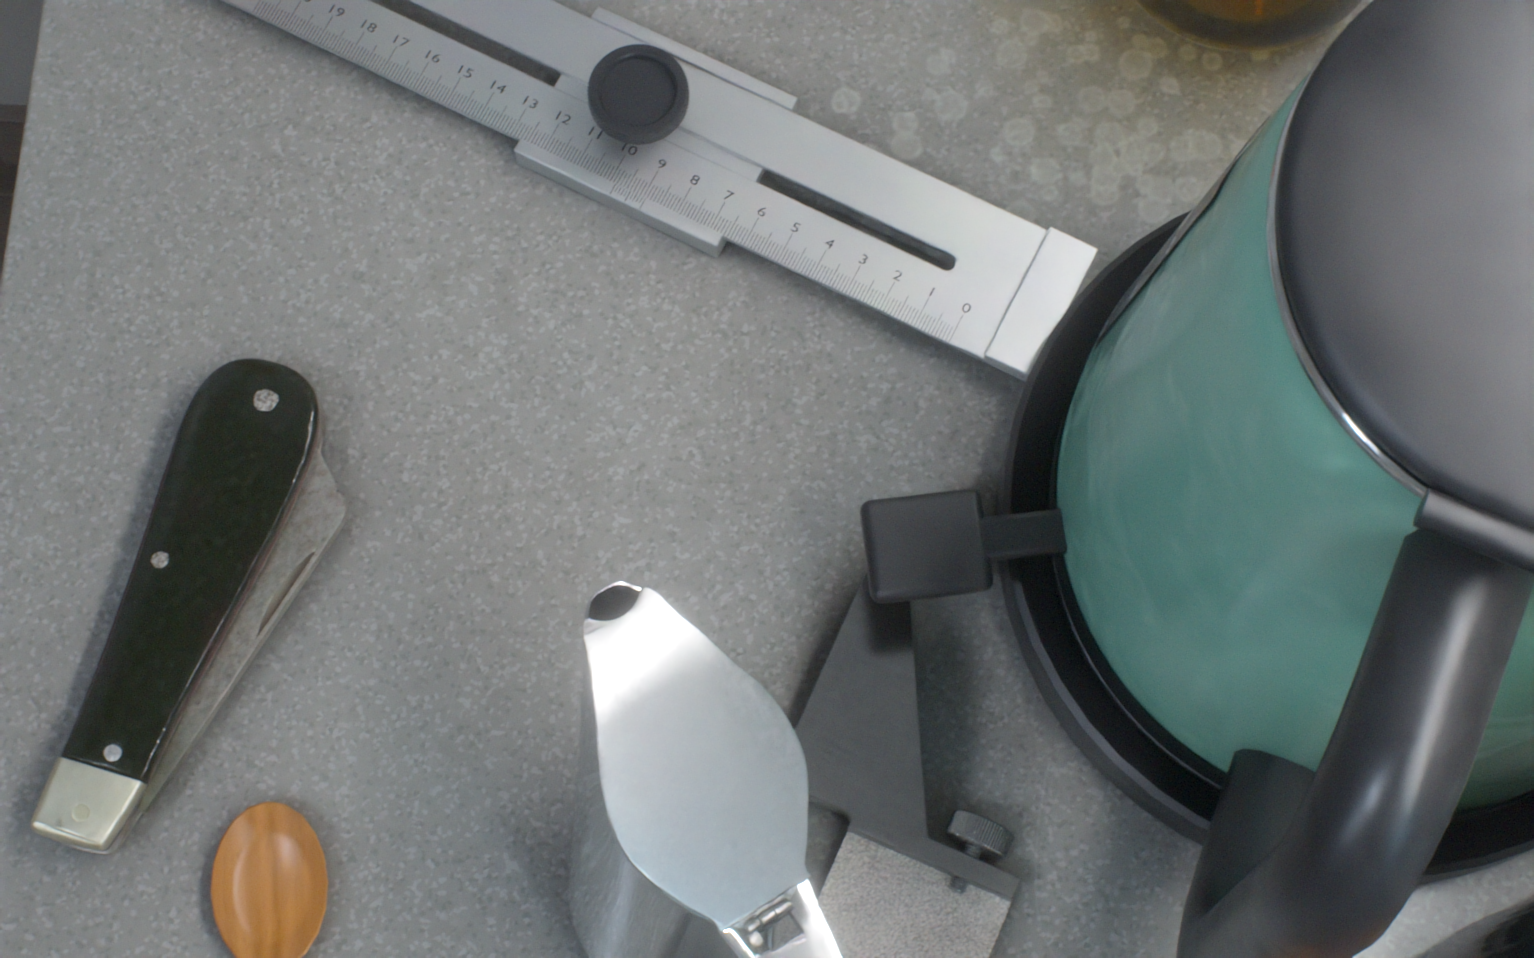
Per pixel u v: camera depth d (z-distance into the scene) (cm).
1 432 66.1
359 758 63.6
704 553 64.9
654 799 54.3
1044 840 62.7
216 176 68.0
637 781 54.1
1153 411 52.4
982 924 61.6
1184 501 51.7
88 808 61.7
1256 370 46.1
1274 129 46.7
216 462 64.1
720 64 67.7
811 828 62.9
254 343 66.7
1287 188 44.2
